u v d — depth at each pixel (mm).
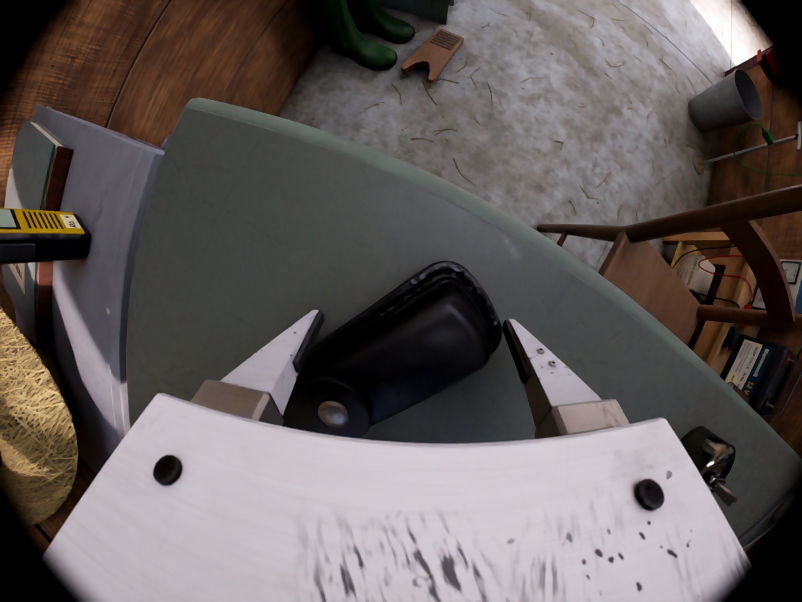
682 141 693
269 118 113
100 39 178
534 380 78
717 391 118
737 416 120
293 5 504
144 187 151
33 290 153
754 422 120
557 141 761
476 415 128
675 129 688
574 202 793
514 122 763
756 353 343
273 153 113
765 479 133
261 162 114
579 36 663
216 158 114
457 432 130
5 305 191
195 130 112
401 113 783
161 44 287
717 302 476
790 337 299
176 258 125
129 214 153
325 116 797
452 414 128
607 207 784
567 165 773
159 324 133
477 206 115
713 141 665
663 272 376
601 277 118
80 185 152
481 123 773
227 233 120
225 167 115
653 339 115
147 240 124
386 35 708
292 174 114
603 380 121
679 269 694
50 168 131
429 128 787
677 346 118
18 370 112
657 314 390
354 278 120
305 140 112
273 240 120
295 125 114
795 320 165
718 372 436
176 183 117
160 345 135
